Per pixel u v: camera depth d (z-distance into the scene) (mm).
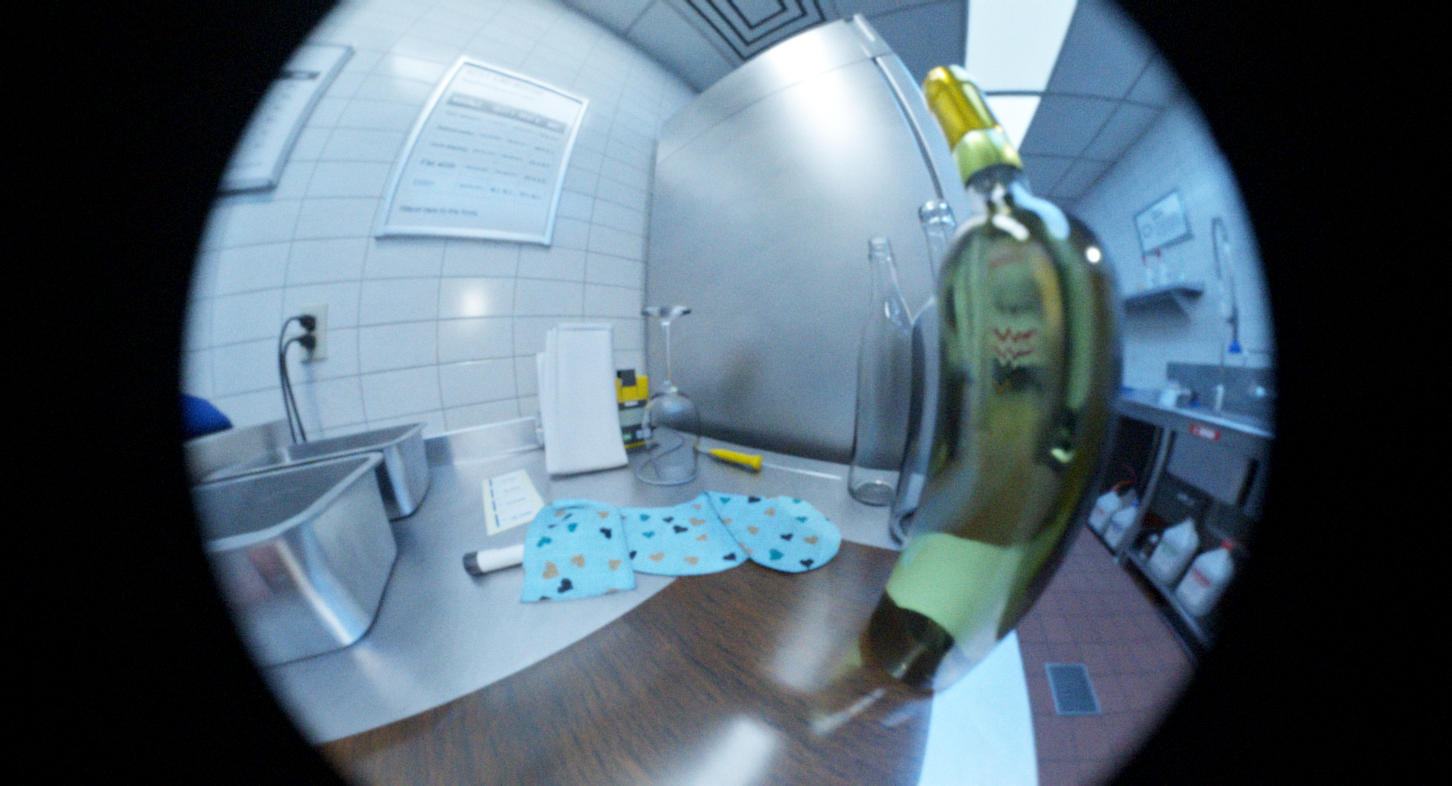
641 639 91
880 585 118
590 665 65
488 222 315
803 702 51
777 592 132
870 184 281
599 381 345
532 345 478
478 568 96
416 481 139
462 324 324
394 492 97
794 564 156
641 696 54
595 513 190
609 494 270
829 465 339
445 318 288
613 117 476
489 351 388
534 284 458
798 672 69
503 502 203
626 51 365
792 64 261
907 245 274
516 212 365
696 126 481
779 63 277
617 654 77
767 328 455
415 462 147
